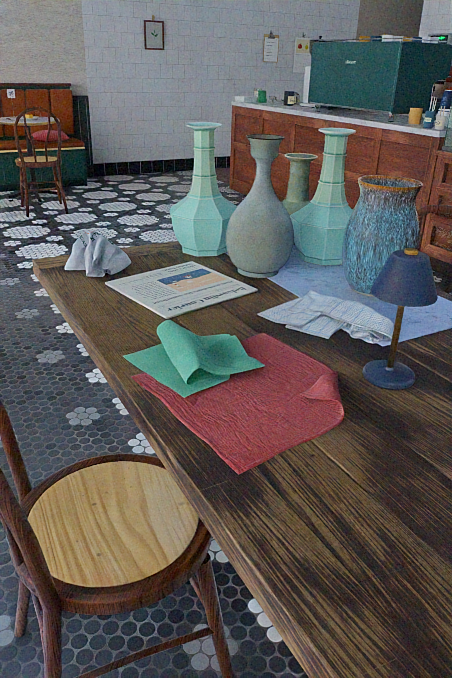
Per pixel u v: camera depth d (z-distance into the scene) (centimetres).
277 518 70.0
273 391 97.0
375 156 419.5
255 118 554.2
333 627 56.5
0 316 301.8
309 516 70.4
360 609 58.5
